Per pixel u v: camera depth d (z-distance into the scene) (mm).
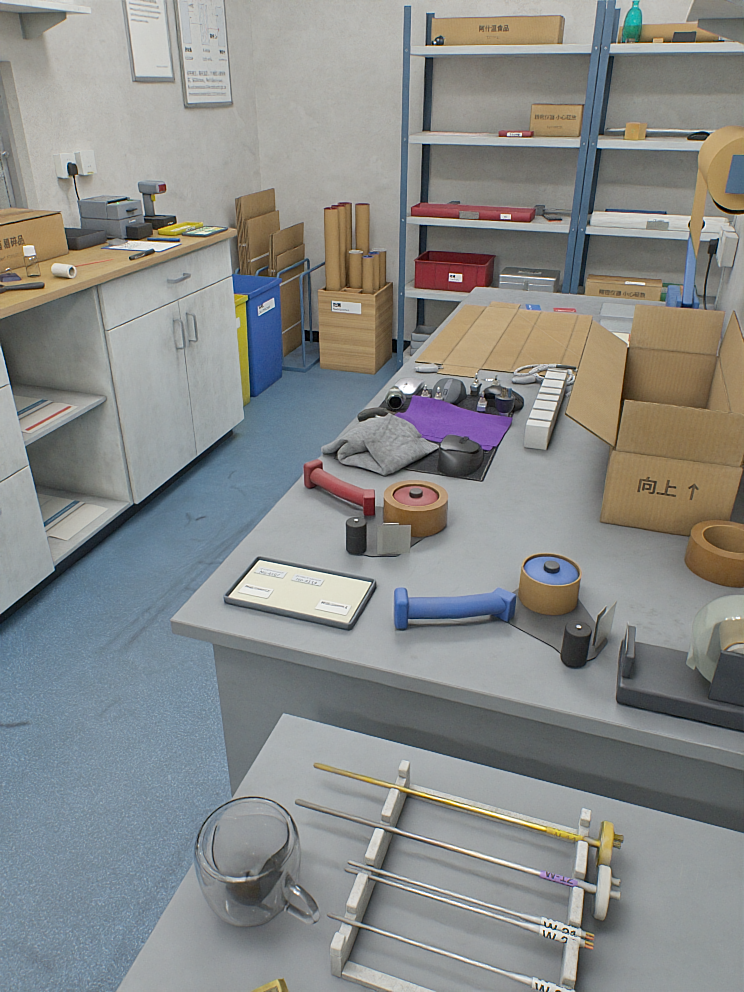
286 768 852
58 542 2560
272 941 680
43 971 1426
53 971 1426
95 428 2697
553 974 656
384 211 4347
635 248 4007
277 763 859
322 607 1018
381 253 4260
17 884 1580
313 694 999
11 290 2194
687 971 658
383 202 4325
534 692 890
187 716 2001
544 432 1461
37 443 2824
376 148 4203
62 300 2489
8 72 2664
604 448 1487
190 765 1857
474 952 672
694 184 3786
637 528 1219
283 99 4245
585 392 1279
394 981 643
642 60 3623
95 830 1695
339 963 643
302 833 778
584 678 911
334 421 3752
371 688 959
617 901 715
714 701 836
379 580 1089
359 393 4092
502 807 807
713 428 1096
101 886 1577
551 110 3602
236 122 4134
